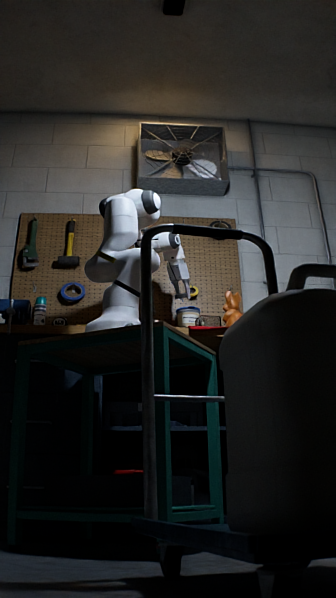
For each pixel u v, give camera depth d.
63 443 1.894
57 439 1.898
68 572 1.040
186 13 2.577
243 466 0.718
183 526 0.715
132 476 1.439
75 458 1.876
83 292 2.739
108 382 2.602
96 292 2.798
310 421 0.621
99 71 2.986
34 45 2.758
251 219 3.111
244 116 3.406
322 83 3.093
